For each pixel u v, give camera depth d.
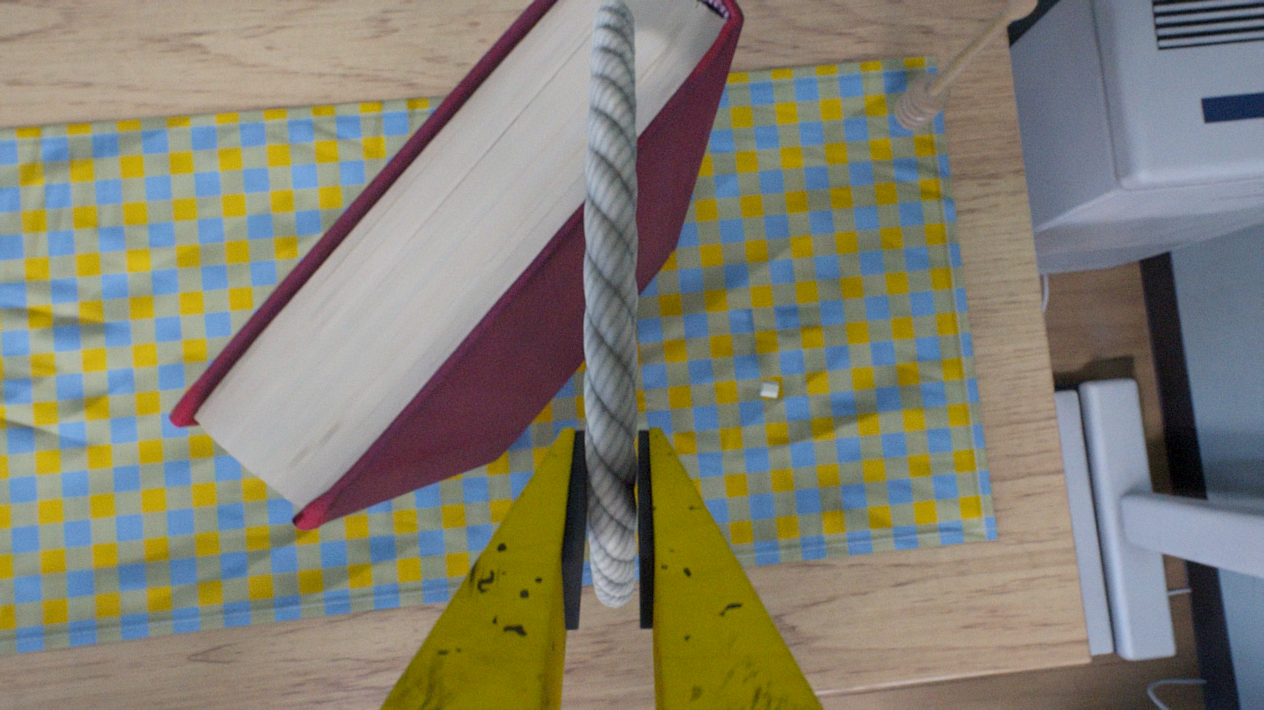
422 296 0.157
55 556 0.361
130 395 0.367
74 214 0.371
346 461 0.154
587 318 0.116
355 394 0.155
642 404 0.377
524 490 0.111
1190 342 1.064
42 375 0.366
